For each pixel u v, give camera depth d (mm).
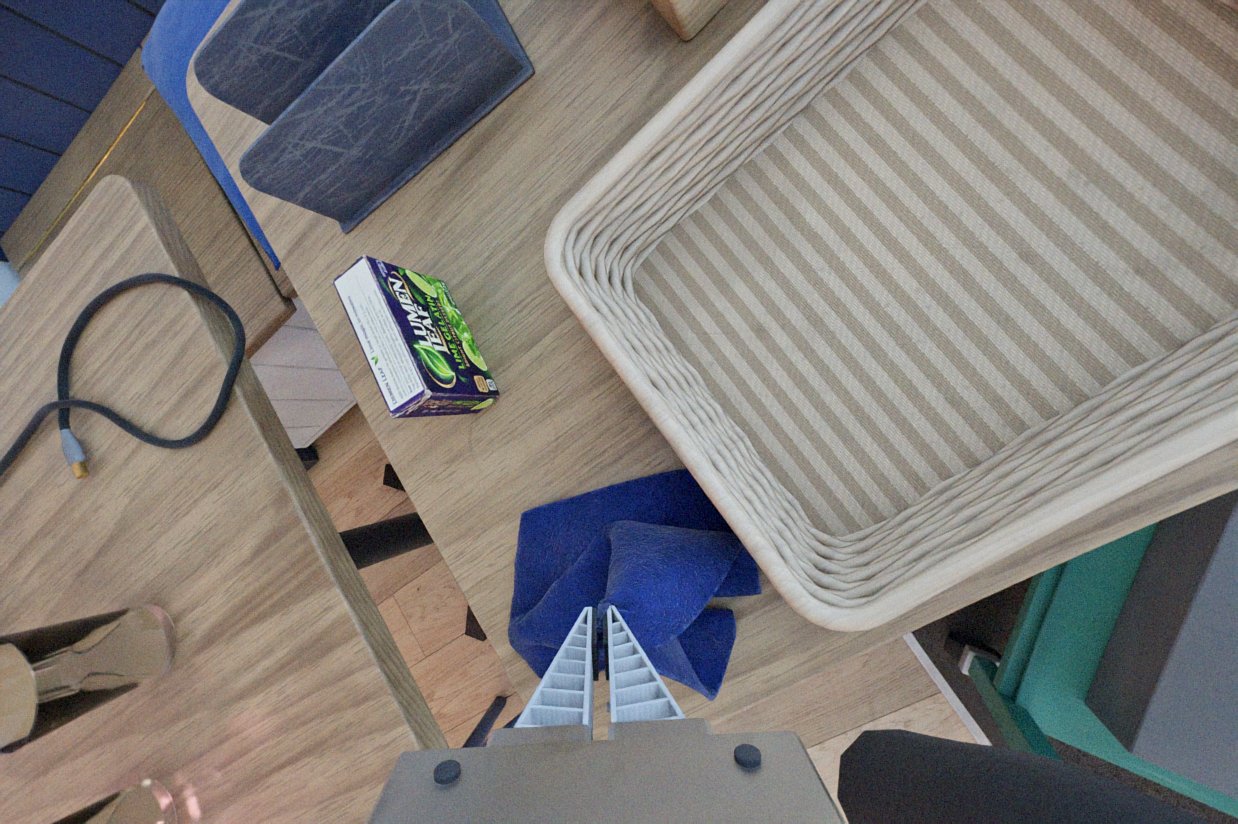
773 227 297
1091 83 250
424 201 381
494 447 367
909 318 276
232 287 849
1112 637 673
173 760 484
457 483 377
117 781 509
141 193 492
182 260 483
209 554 464
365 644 409
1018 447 256
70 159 971
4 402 557
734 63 238
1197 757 579
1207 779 577
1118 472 195
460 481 377
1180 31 241
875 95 279
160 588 486
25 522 550
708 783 126
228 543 456
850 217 284
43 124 928
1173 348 243
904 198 275
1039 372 258
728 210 305
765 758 133
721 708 319
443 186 376
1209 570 570
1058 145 254
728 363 307
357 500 1365
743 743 138
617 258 307
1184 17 241
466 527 376
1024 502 217
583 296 264
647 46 325
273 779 444
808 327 292
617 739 143
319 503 447
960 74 267
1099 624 682
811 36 252
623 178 263
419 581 1306
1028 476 232
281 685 439
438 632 1290
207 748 469
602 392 339
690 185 293
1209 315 239
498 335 364
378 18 280
